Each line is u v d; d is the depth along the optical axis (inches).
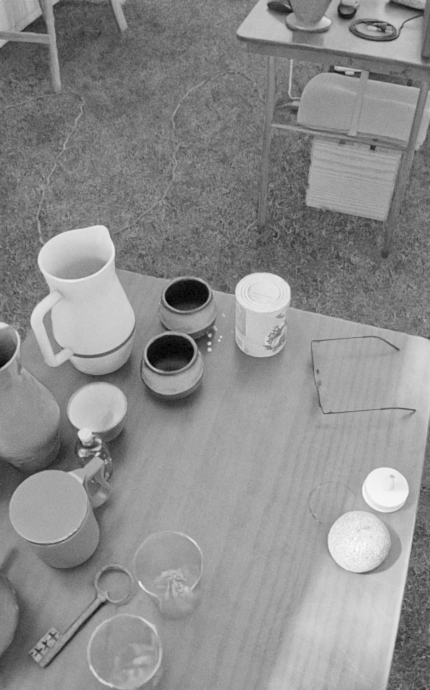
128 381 35.17
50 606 27.18
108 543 29.16
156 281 40.13
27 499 26.32
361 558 27.46
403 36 63.47
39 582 27.88
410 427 33.15
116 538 29.32
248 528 29.65
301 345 36.76
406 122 79.76
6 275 81.37
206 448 32.45
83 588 27.75
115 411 32.96
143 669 25.49
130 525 29.75
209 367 35.78
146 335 37.29
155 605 27.29
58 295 29.95
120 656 25.83
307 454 32.19
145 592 27.67
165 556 28.77
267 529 29.61
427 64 59.40
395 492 30.01
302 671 25.42
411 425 33.23
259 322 33.79
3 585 25.13
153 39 125.54
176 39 123.95
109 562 28.56
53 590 27.66
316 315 38.24
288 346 36.72
